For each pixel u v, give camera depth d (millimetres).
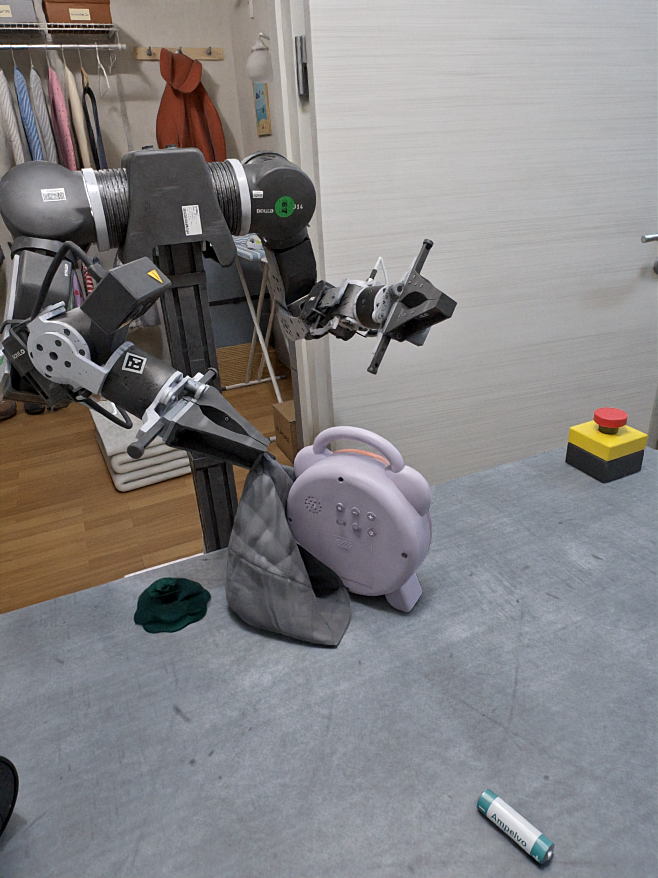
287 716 458
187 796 403
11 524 2241
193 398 535
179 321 838
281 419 2560
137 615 567
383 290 715
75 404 3363
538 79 1114
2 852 375
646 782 393
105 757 434
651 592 559
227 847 371
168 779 415
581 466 770
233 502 980
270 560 528
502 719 444
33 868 365
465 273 1236
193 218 761
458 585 585
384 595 578
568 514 685
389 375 1283
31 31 2818
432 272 1213
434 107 1081
